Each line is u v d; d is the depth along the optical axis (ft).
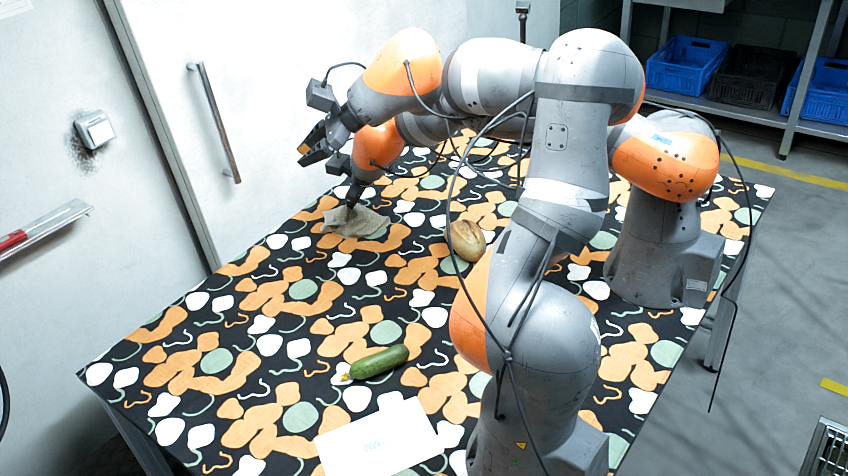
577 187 3.207
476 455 3.947
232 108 5.901
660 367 4.595
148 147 5.750
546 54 3.662
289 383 4.816
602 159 3.229
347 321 5.264
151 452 5.773
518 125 4.356
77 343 5.822
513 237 3.304
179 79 5.394
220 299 5.631
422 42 3.994
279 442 4.420
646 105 12.588
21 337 5.403
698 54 12.156
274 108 6.286
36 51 4.802
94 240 5.632
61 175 5.231
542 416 3.396
